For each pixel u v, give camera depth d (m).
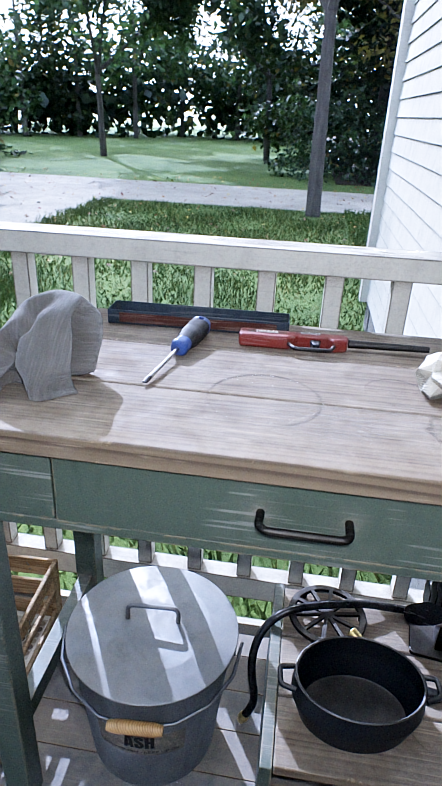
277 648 1.058
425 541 0.637
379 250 0.986
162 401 0.707
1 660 0.842
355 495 0.625
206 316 0.983
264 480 0.605
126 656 0.951
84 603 1.062
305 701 0.881
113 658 0.948
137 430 0.641
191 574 1.140
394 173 3.575
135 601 1.055
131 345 0.870
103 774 1.057
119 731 0.896
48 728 1.131
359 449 0.623
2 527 0.780
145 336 0.907
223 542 0.683
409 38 3.503
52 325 0.697
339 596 1.179
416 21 3.342
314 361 0.842
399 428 0.669
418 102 2.977
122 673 0.926
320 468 0.589
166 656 0.954
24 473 0.689
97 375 0.768
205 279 1.028
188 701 0.929
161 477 0.655
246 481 0.610
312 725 0.886
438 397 0.737
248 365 0.819
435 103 2.538
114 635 0.987
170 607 0.999
